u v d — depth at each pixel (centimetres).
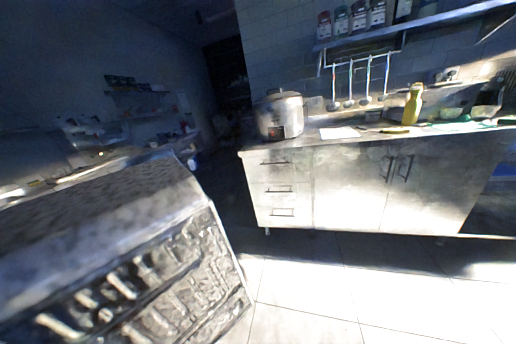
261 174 102.9
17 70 123.9
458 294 76.9
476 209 103.7
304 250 117.3
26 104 127.7
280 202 110.3
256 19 112.3
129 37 215.6
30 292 29.6
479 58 93.4
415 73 104.6
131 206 42.9
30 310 31.1
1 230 41.3
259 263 114.1
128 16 215.1
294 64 120.0
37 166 131.9
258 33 116.1
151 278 46.2
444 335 65.5
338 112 127.2
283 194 106.3
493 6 68.9
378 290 85.4
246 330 79.9
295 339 73.6
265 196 111.1
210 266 61.0
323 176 92.6
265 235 137.7
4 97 117.5
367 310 78.5
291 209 110.9
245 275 107.5
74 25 159.4
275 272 105.8
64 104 150.3
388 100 103.5
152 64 250.5
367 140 75.4
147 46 242.8
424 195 82.8
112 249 37.3
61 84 148.7
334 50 101.2
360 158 82.2
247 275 107.3
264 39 117.0
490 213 98.8
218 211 182.8
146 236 42.1
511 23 83.8
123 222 40.4
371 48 104.3
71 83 155.8
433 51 97.3
